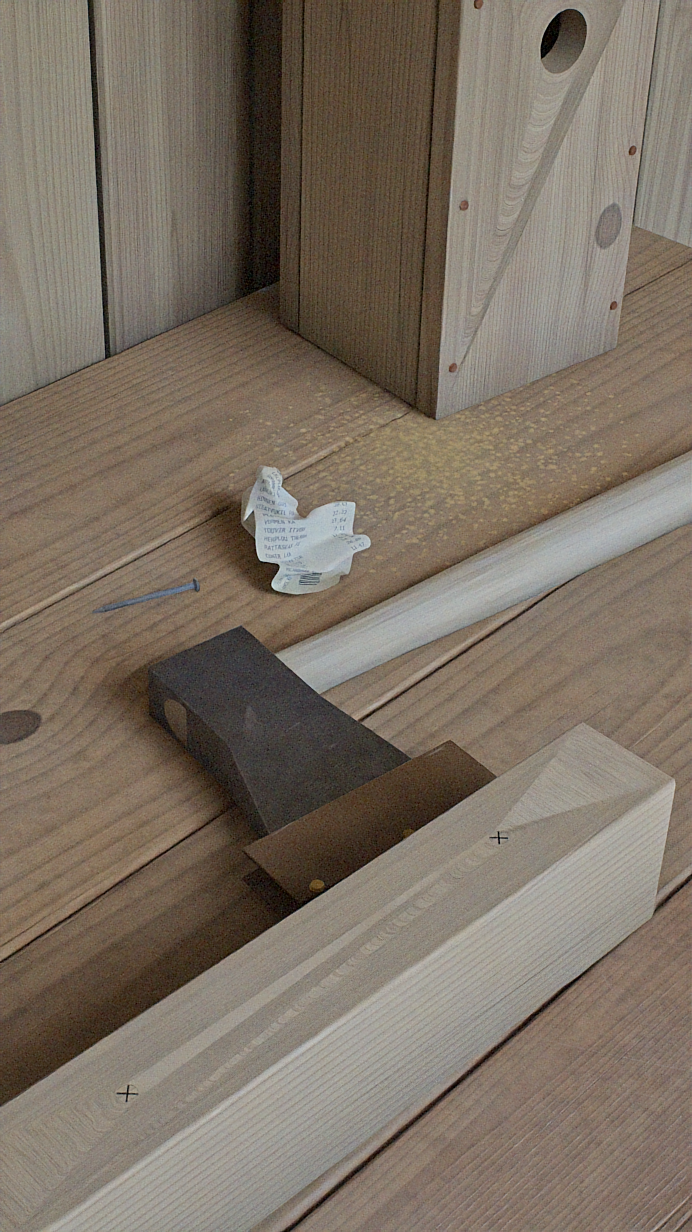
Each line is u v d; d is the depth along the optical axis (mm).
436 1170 618
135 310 1053
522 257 977
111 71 964
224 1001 582
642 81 970
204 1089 554
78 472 949
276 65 1052
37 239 976
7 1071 646
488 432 990
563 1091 646
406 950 601
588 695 819
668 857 739
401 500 937
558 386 1032
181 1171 549
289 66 984
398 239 966
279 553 879
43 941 694
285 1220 602
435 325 968
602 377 1042
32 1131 540
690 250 1173
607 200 999
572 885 648
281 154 1018
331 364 1044
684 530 923
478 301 972
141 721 796
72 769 771
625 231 1021
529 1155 624
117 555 892
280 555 880
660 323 1094
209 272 1085
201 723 761
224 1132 556
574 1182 616
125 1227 541
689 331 1088
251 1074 559
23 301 987
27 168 951
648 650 845
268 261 1119
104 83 964
